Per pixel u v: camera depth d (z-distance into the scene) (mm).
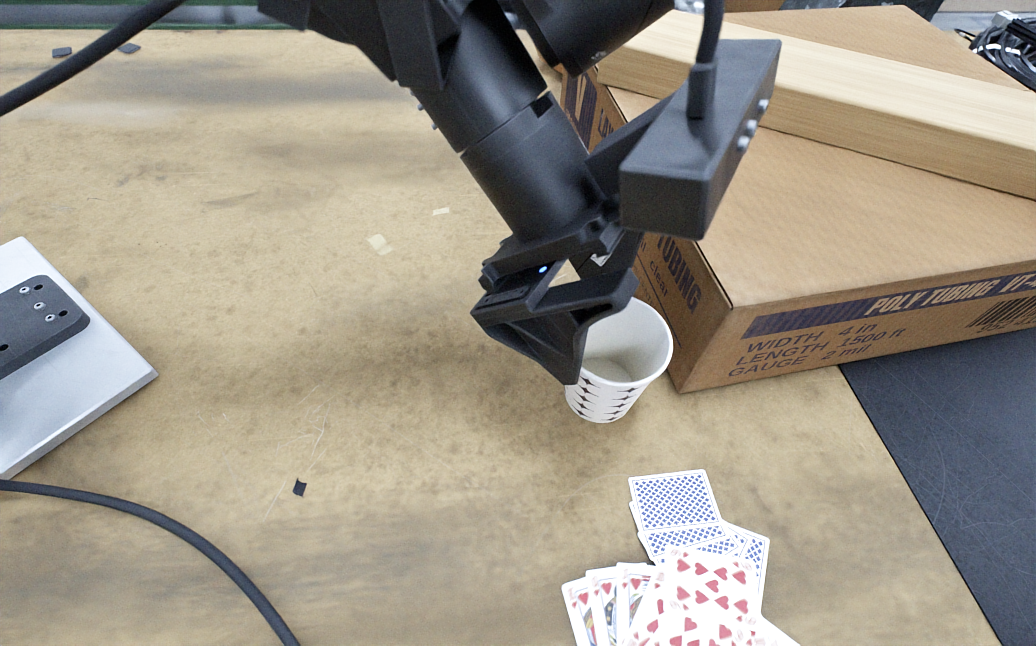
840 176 374
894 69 402
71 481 327
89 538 308
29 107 561
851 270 317
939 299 349
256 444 348
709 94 174
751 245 326
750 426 376
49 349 367
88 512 316
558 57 213
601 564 314
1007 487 357
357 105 598
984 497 351
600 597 299
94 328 381
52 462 333
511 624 292
